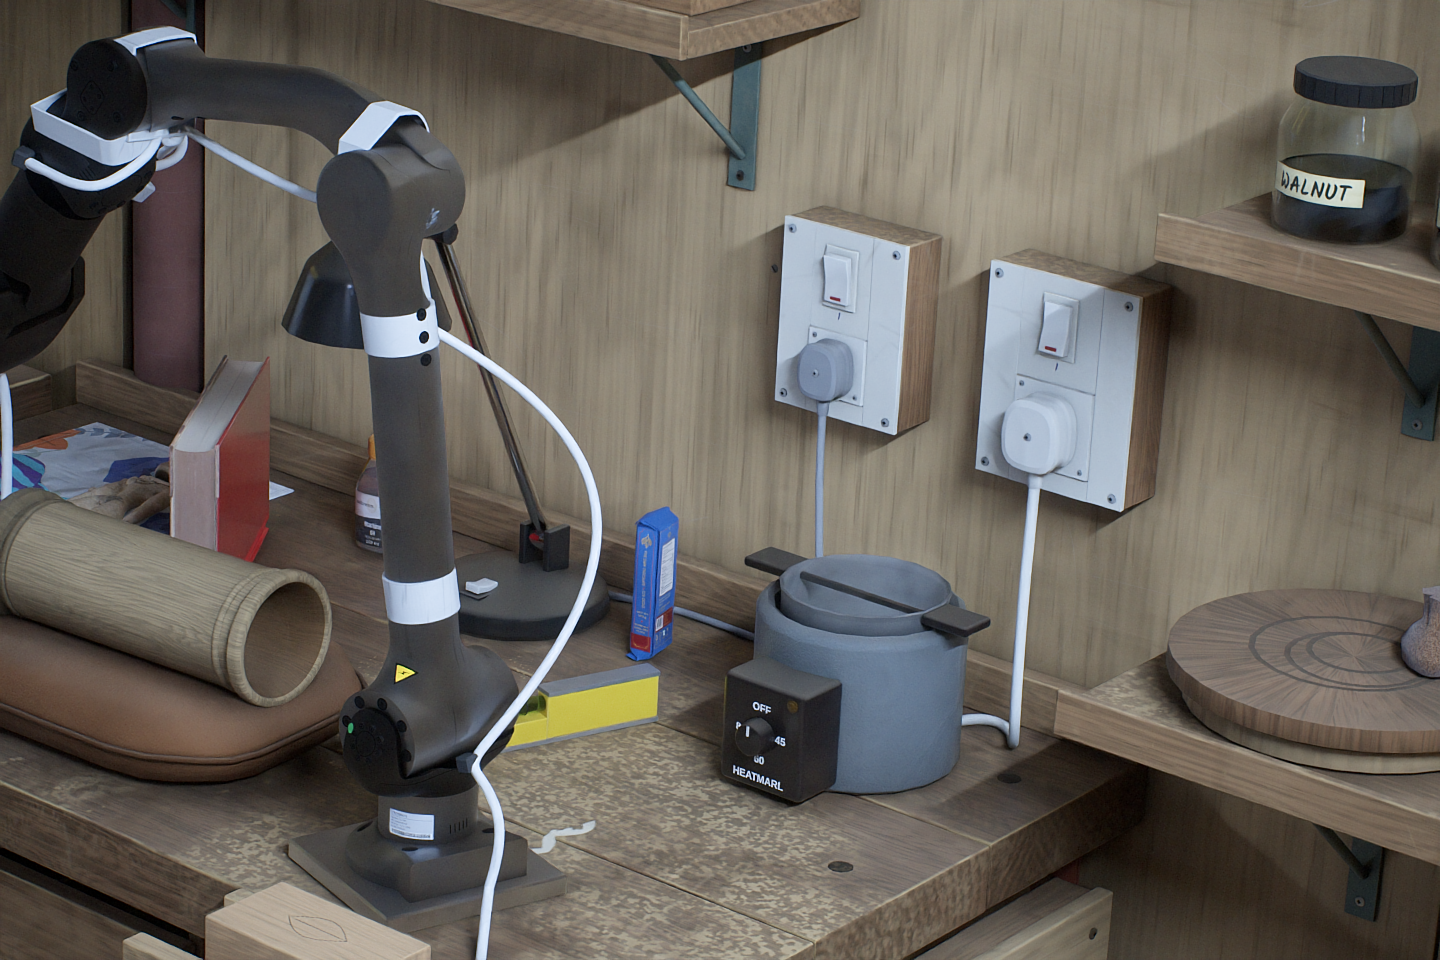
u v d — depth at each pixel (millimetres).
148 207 3216
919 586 2684
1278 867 2660
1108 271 2618
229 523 2866
